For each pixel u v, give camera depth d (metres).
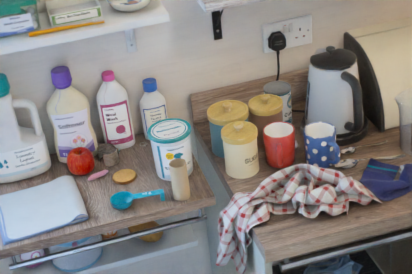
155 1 1.985
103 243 1.960
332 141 1.953
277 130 2.044
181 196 1.937
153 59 2.146
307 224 1.814
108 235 2.324
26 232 1.892
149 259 2.475
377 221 1.802
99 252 2.262
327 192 1.815
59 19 1.905
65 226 1.905
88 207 1.962
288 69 2.276
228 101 2.108
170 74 2.182
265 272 1.814
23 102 2.032
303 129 1.988
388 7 2.267
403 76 2.102
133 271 2.481
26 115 2.126
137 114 2.215
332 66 1.997
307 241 1.775
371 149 2.051
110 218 1.913
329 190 1.819
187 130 1.982
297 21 2.198
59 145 2.121
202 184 1.995
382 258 2.746
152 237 2.278
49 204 1.981
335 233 1.786
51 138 2.179
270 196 1.906
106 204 1.965
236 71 2.233
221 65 2.211
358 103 1.967
